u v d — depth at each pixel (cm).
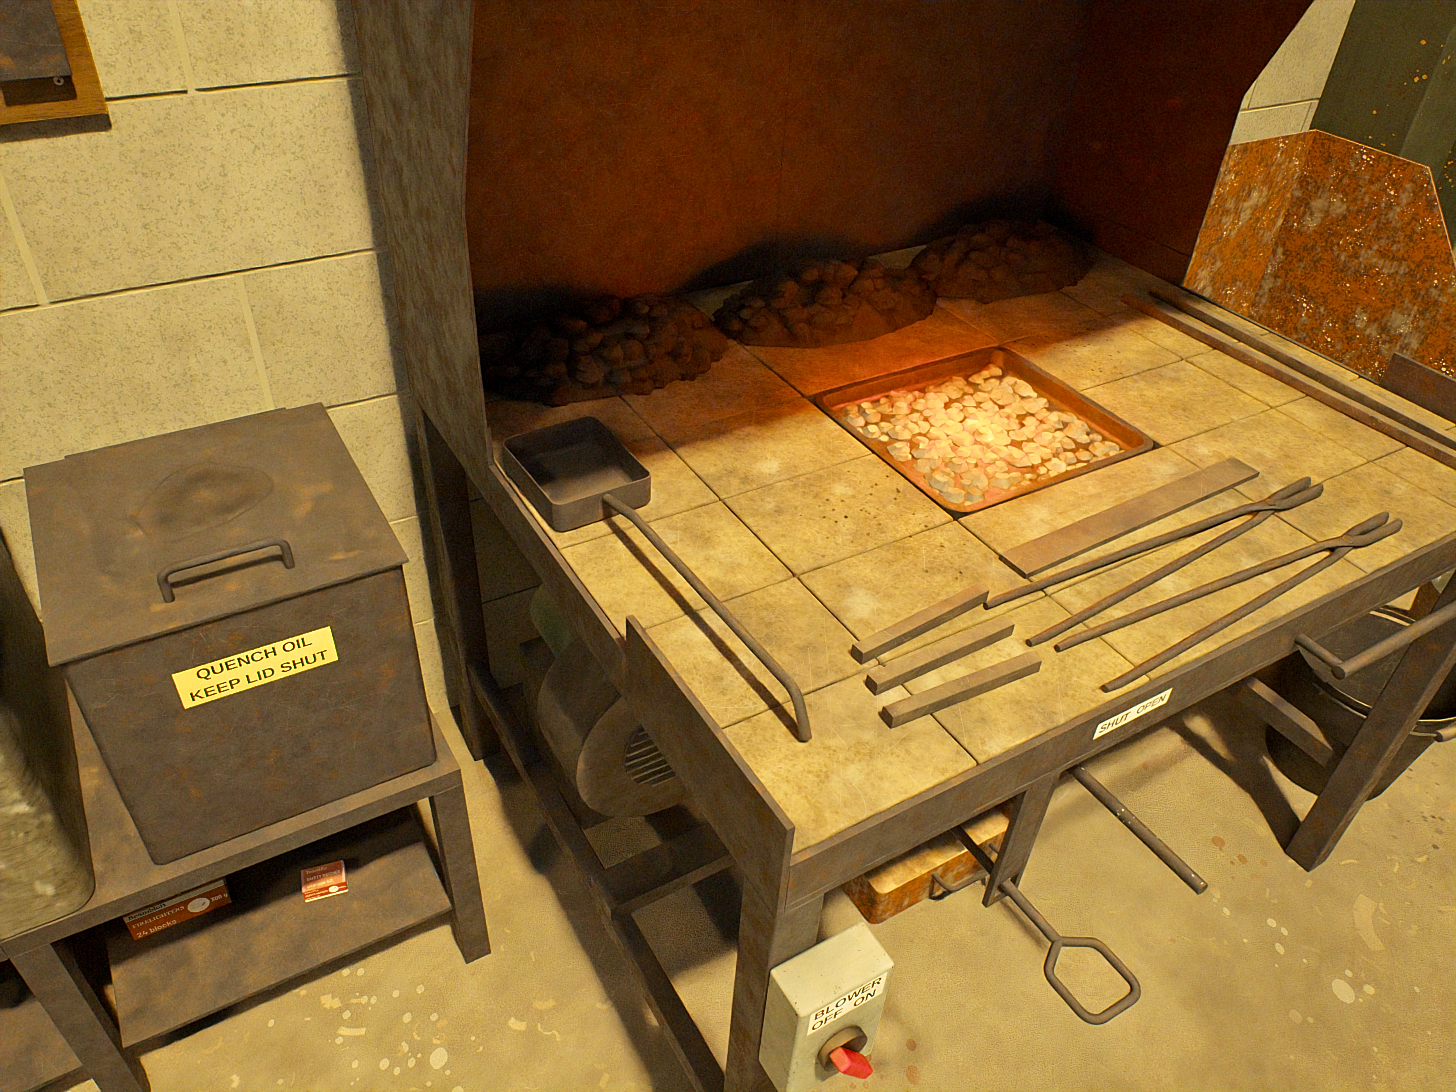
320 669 117.5
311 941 148.0
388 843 161.4
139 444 129.8
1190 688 104.3
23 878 110.2
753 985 95.1
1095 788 137.2
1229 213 234.3
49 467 125.1
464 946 157.2
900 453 133.6
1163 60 165.0
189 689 110.1
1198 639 103.8
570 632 139.6
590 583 107.9
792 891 84.7
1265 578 113.5
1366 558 117.1
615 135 143.1
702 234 159.1
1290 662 190.3
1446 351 223.3
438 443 150.0
